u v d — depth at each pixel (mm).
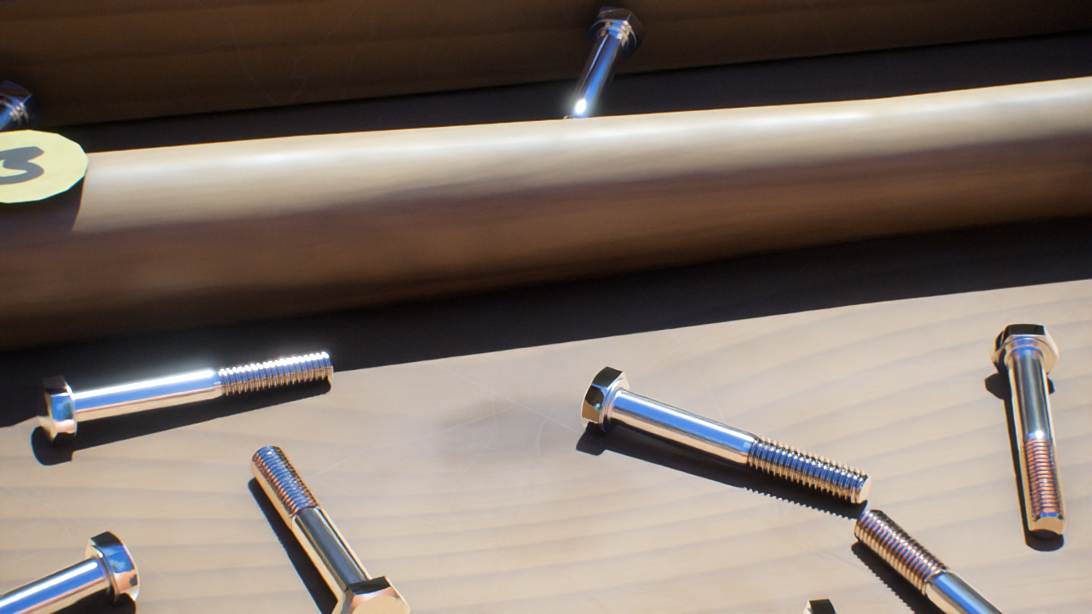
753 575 448
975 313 510
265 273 490
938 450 476
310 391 487
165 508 460
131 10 547
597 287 515
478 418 482
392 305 509
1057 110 517
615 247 506
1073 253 527
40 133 491
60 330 489
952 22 588
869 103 515
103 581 436
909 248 528
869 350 500
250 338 500
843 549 454
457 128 500
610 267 509
